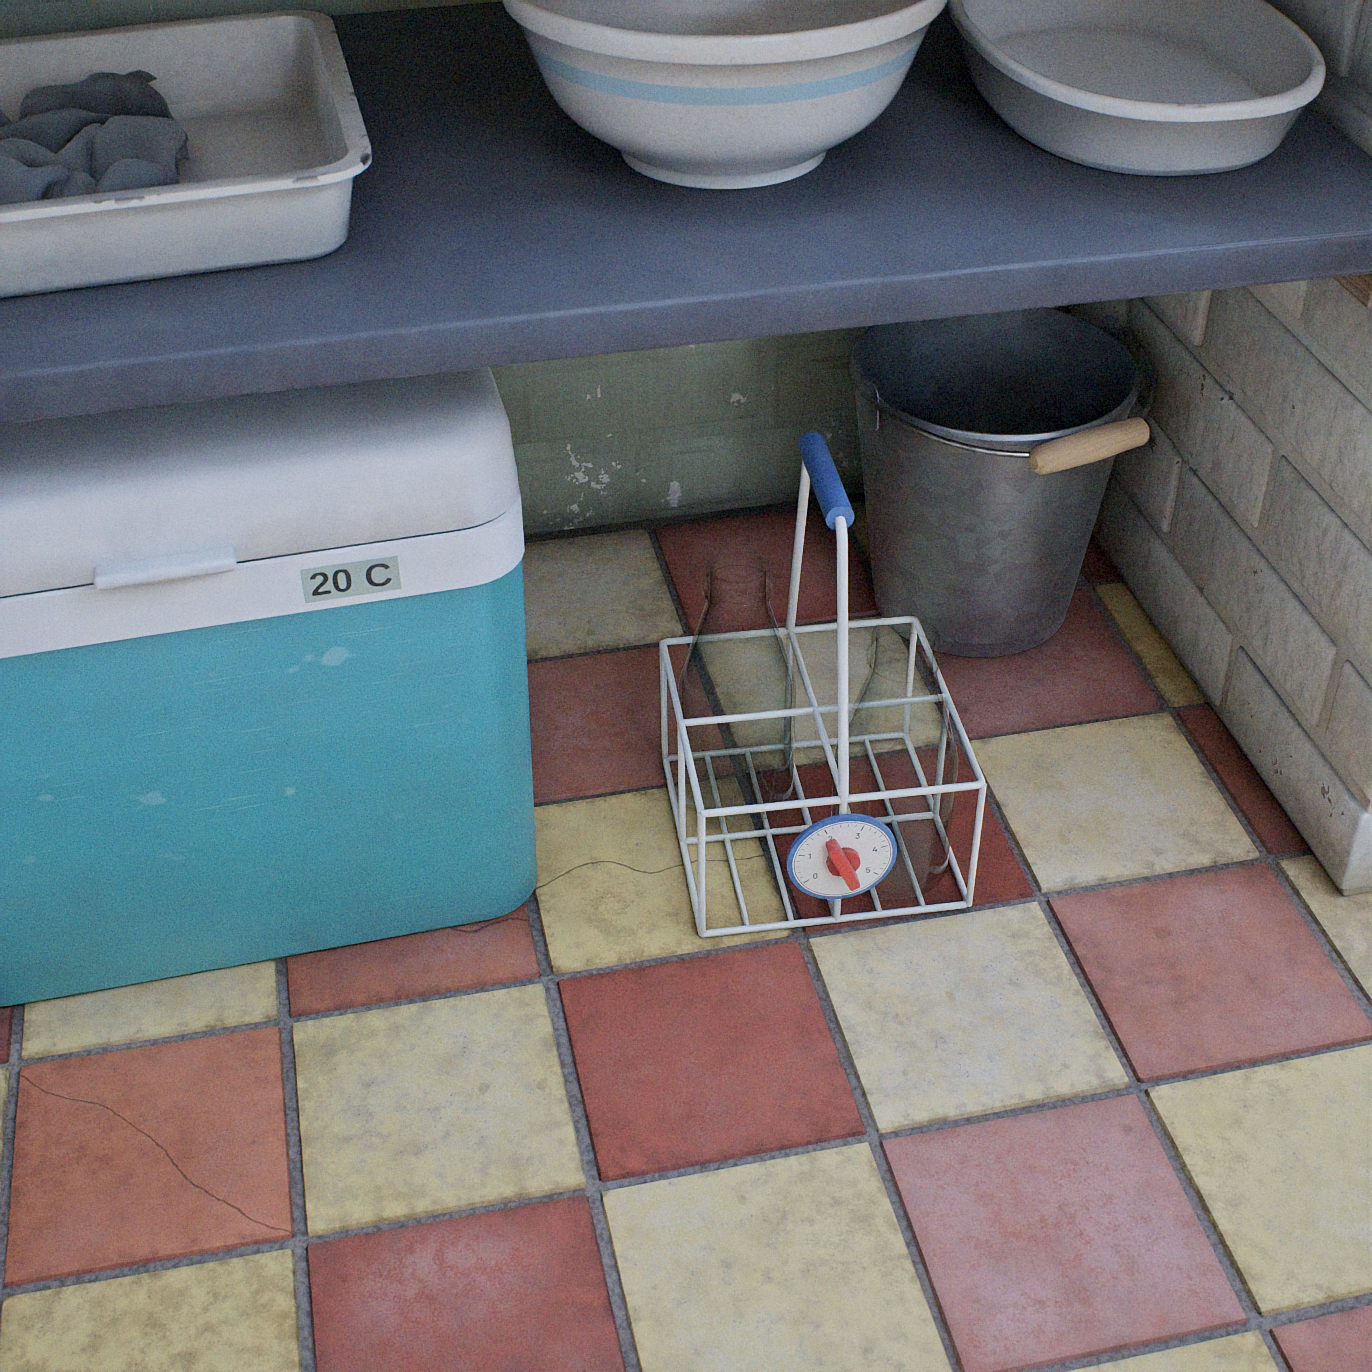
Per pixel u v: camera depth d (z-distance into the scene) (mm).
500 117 1028
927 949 1114
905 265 874
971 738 1275
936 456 1224
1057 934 1128
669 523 1491
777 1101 1025
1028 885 1157
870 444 1275
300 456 918
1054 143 967
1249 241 895
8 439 933
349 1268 941
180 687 970
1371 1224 954
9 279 846
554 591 1413
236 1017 1077
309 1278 938
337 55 967
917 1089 1030
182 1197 976
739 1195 975
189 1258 949
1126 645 1358
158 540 914
